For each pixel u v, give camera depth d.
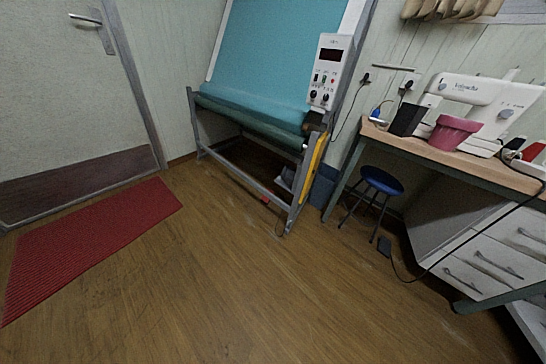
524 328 0.580
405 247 1.038
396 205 1.150
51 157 0.751
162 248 0.792
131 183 1.143
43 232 0.734
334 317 0.660
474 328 0.679
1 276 0.570
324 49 0.462
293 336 0.591
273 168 1.664
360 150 0.757
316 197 1.197
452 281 0.681
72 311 0.534
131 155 1.086
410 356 0.577
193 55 1.197
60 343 0.468
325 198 1.139
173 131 1.294
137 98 0.981
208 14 1.170
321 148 0.709
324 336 0.602
